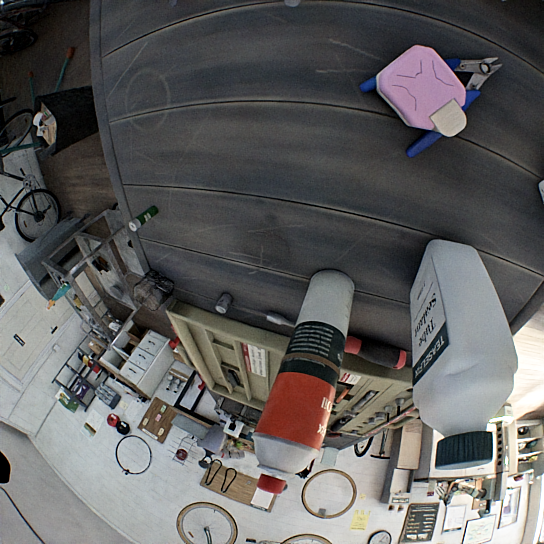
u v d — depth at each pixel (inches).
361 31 4.43
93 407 98.61
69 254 72.02
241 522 66.18
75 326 112.24
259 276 13.00
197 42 5.83
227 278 14.03
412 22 3.57
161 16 4.97
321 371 7.29
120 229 51.56
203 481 80.12
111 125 9.26
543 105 2.94
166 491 73.22
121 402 105.12
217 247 12.63
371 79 5.24
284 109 7.10
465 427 3.74
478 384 3.75
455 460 3.25
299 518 68.52
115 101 8.22
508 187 5.59
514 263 7.16
